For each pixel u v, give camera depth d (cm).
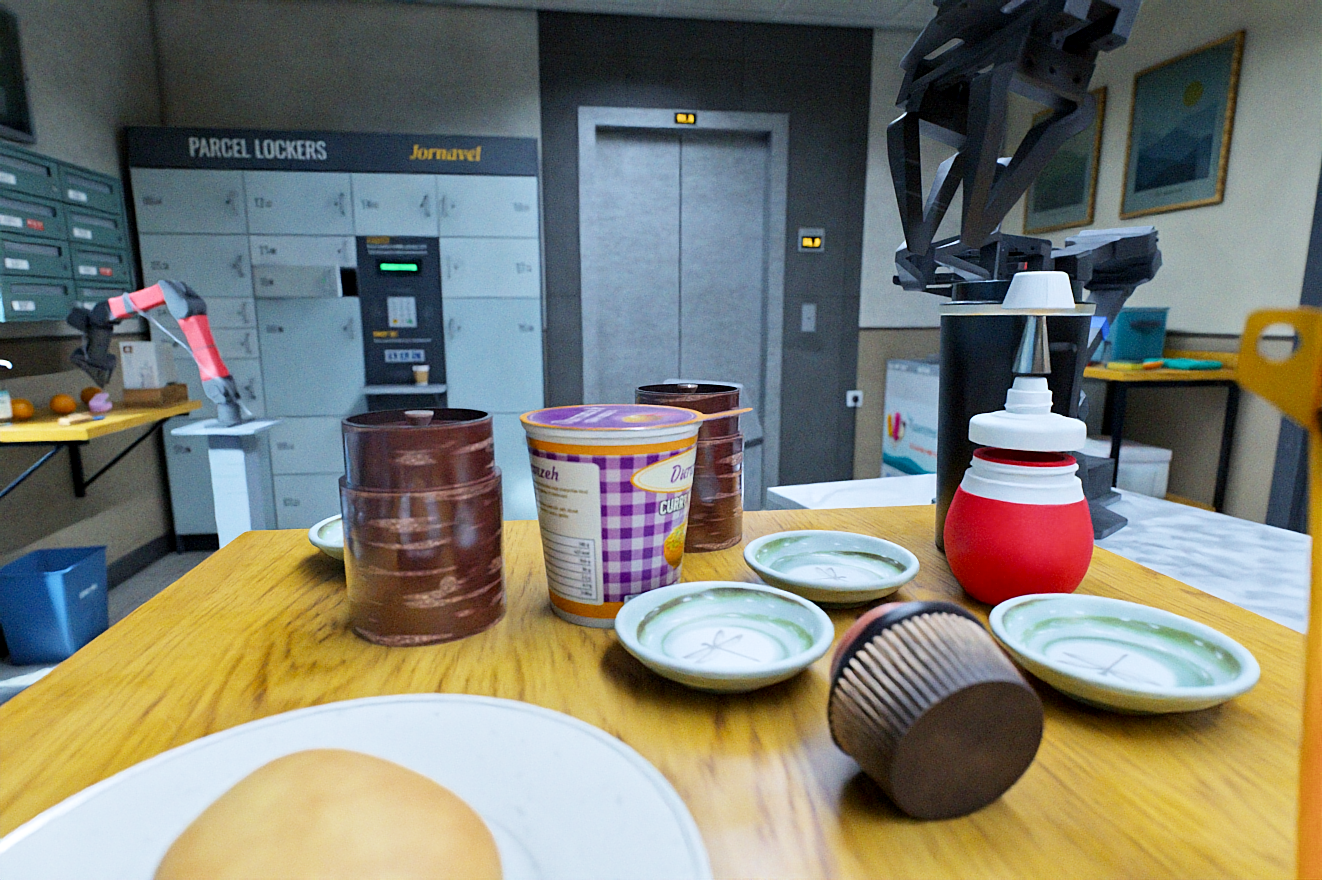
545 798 22.9
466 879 16.7
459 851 17.2
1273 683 32.0
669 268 408.2
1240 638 36.4
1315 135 243.2
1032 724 22.9
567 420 37.5
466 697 27.0
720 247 410.0
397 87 361.8
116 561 302.8
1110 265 101.3
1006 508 38.3
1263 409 263.4
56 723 29.0
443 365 342.4
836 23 382.9
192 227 317.1
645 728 28.6
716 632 35.2
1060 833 22.8
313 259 326.0
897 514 58.9
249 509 233.9
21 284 215.9
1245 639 36.3
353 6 352.9
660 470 36.0
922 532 54.1
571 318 393.4
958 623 24.1
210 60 348.8
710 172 401.9
